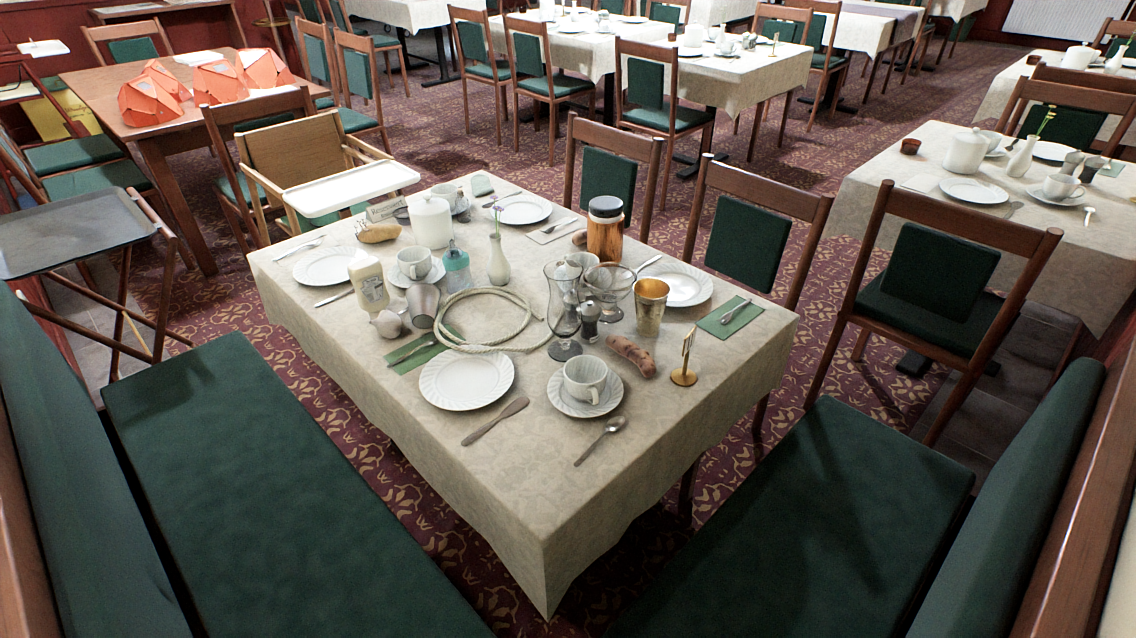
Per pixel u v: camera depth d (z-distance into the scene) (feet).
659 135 10.220
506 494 2.984
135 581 2.736
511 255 4.911
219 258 9.652
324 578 3.562
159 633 2.605
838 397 6.915
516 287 4.520
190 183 12.123
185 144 8.203
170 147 8.090
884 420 6.613
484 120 15.201
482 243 5.081
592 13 14.050
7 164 7.280
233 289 8.901
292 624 3.342
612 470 3.100
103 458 3.711
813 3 12.752
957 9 16.481
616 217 4.505
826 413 4.629
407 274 4.485
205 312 8.424
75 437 3.322
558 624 4.823
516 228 5.297
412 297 4.076
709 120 10.715
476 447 3.236
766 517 3.876
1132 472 2.437
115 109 8.301
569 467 3.119
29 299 7.240
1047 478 2.611
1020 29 20.992
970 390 6.495
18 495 2.545
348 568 3.613
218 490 4.091
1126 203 5.588
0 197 10.820
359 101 16.653
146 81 7.732
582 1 30.543
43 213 5.559
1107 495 2.310
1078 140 7.358
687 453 3.729
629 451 3.203
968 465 6.094
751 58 10.338
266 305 5.261
